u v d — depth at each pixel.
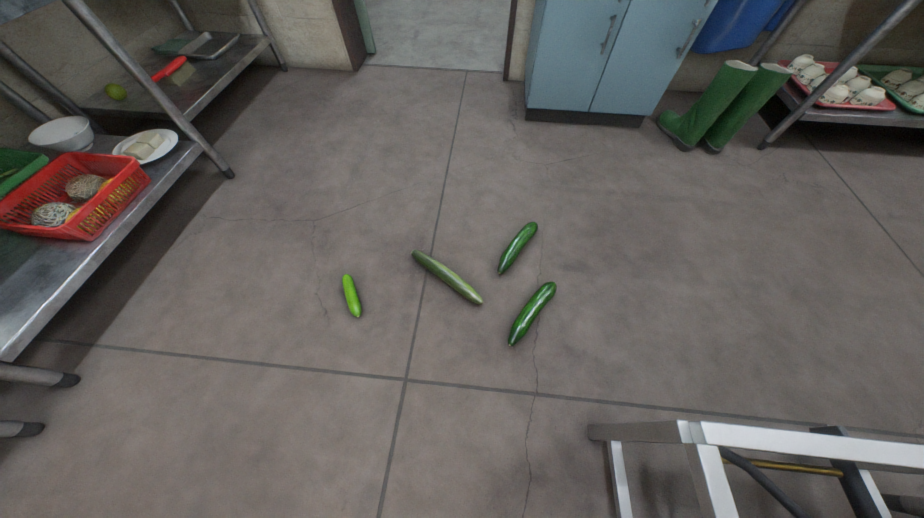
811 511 0.695
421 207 1.199
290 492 0.706
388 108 1.578
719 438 0.418
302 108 1.570
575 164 1.349
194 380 0.838
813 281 1.030
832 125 1.530
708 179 1.303
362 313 0.951
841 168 1.350
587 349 0.896
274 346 0.892
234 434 0.768
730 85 1.141
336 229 1.135
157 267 1.037
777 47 1.479
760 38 1.455
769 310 0.970
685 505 0.699
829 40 1.434
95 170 0.982
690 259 1.075
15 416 0.786
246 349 0.887
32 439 0.759
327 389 0.829
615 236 1.129
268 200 1.213
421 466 0.735
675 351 0.895
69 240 0.856
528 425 0.785
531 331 0.924
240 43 1.541
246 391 0.824
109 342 0.894
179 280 1.010
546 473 0.730
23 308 0.742
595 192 1.254
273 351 0.884
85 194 0.923
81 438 0.761
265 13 1.576
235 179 1.277
